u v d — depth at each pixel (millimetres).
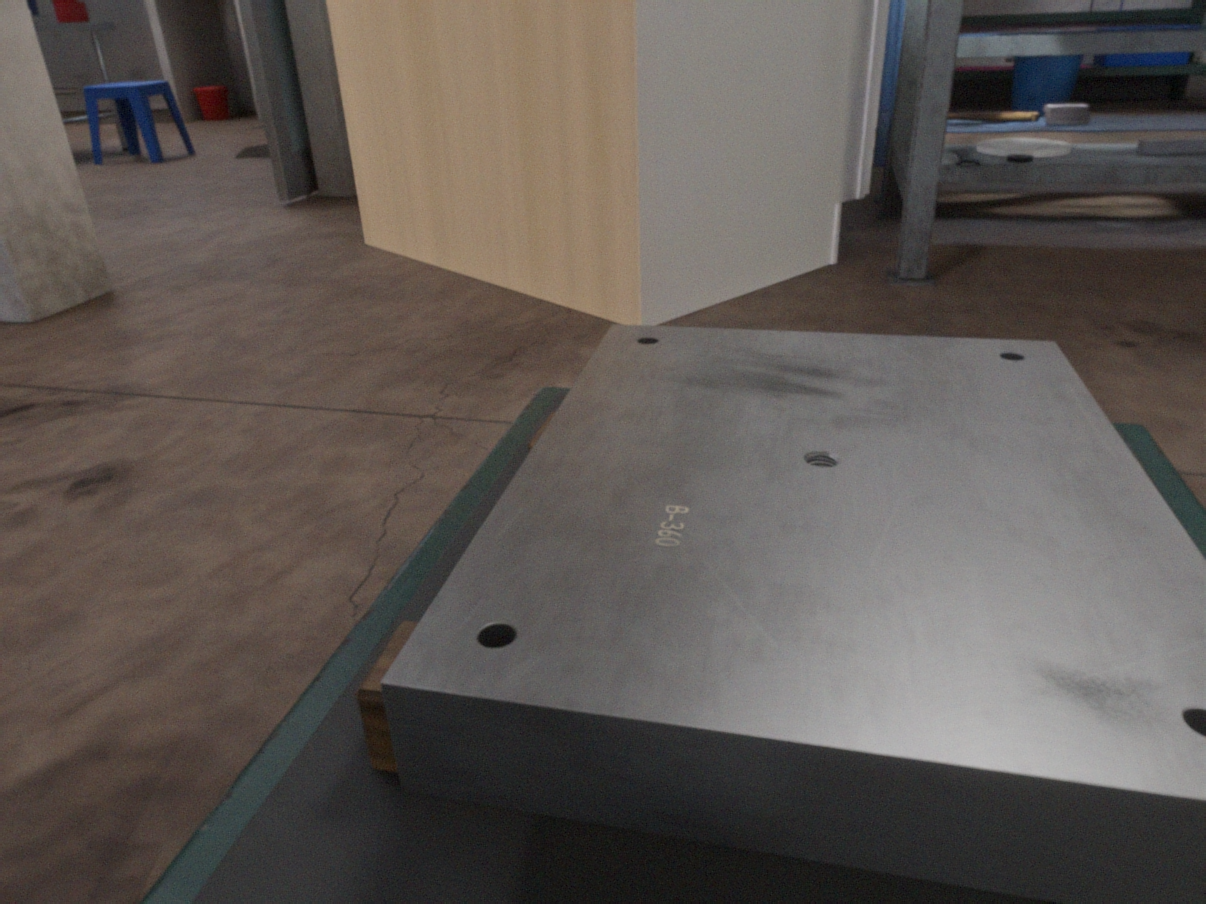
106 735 624
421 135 1655
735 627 296
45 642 722
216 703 649
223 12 4915
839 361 513
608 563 334
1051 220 1931
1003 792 241
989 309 1398
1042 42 1810
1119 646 281
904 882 311
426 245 1776
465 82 1497
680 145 1299
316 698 412
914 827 254
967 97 4200
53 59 4737
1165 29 1886
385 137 1757
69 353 1375
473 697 272
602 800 280
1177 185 2222
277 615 743
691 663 281
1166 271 1549
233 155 3442
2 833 550
